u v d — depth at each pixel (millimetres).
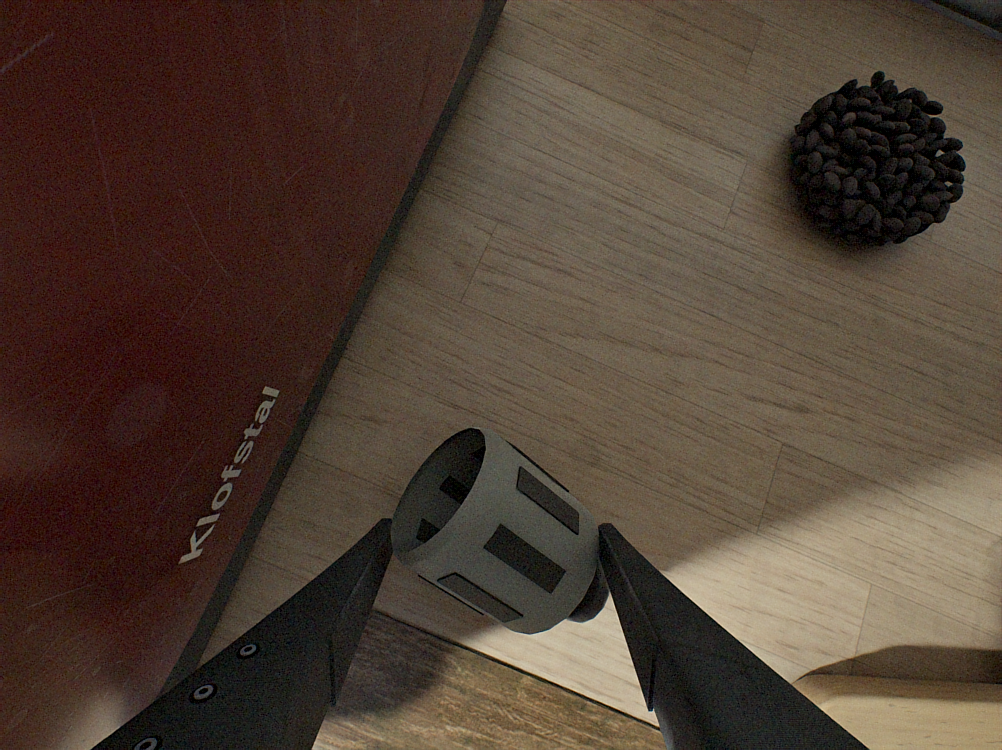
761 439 202
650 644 102
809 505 198
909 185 214
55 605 81
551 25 229
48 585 78
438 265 202
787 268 217
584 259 209
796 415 205
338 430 186
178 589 122
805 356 210
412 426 189
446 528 124
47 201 56
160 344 82
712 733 77
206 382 99
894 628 193
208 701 80
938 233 229
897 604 195
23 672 80
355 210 138
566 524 141
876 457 205
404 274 200
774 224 221
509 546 128
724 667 91
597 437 195
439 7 142
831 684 176
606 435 196
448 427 190
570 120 220
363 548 135
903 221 206
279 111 89
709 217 218
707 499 195
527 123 218
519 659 177
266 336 116
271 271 107
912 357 215
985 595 199
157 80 63
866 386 211
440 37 152
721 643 98
